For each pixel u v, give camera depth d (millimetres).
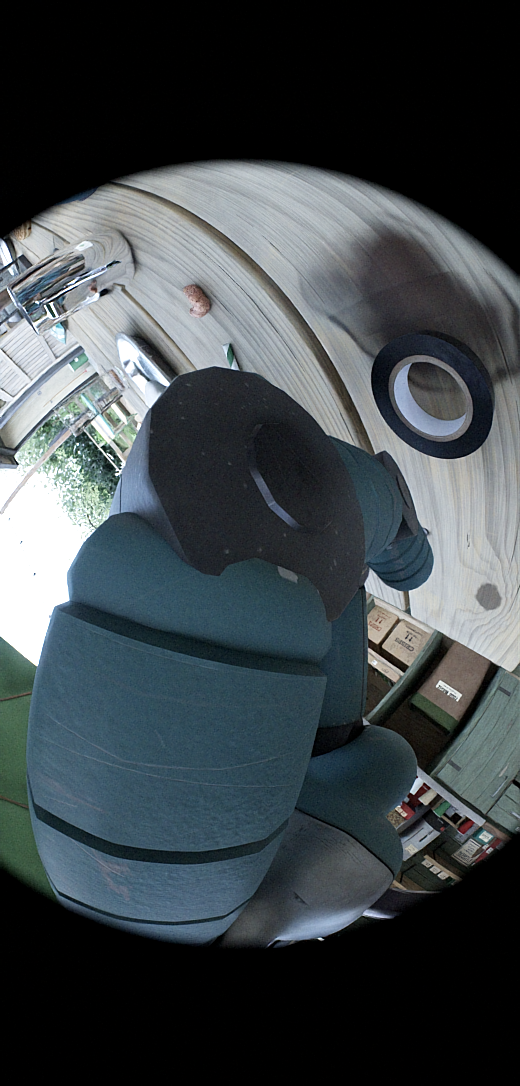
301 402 143
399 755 52
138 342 198
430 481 105
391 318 53
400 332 56
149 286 114
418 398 76
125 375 363
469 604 129
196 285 95
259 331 111
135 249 70
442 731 943
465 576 121
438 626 185
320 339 90
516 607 83
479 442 53
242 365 152
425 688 1090
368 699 1645
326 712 72
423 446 79
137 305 151
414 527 55
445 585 146
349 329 73
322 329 83
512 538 71
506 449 52
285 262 55
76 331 325
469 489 84
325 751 68
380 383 73
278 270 62
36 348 1573
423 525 133
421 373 65
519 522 63
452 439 64
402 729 1271
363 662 80
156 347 207
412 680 1288
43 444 12864
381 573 74
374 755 55
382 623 1599
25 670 921
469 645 151
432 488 107
